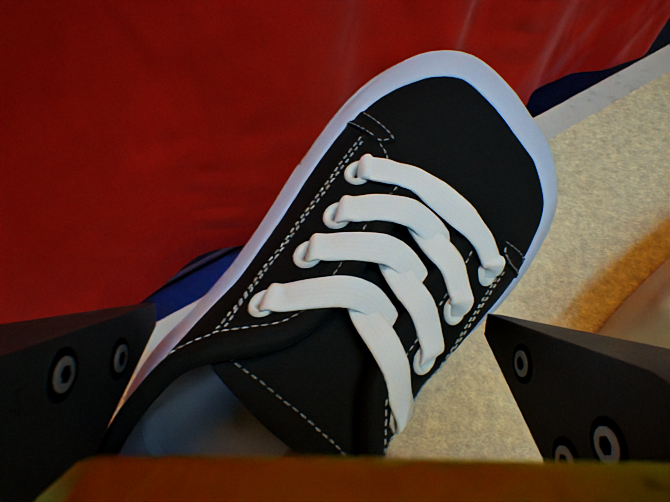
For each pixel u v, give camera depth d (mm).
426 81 116
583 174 277
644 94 322
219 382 131
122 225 187
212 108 169
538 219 120
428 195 100
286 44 157
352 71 203
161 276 226
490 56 259
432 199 100
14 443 58
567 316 222
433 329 95
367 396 88
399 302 99
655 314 160
